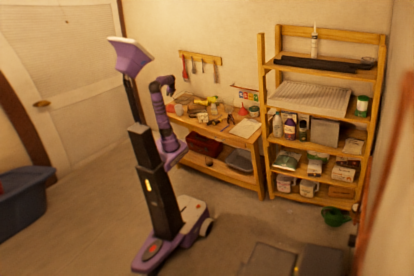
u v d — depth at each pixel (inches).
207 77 98.40
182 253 64.55
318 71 69.72
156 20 98.18
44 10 78.16
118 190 82.97
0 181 70.40
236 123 86.73
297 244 69.37
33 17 76.67
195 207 70.19
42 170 76.33
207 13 90.13
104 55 96.28
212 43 93.12
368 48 79.49
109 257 65.46
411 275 13.15
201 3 89.67
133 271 56.19
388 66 69.03
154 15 97.79
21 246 71.90
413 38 30.06
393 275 17.22
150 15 98.49
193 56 96.49
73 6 84.26
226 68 94.56
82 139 91.59
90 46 90.38
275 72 86.55
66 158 88.45
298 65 71.45
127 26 104.82
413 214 14.90
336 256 33.81
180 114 85.67
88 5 88.71
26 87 77.30
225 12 88.08
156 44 101.93
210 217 75.86
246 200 86.55
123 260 64.41
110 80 99.75
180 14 93.64
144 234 69.27
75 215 76.37
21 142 79.14
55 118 83.80
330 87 85.01
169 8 94.43
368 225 21.09
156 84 56.54
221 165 92.72
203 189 88.30
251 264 36.95
